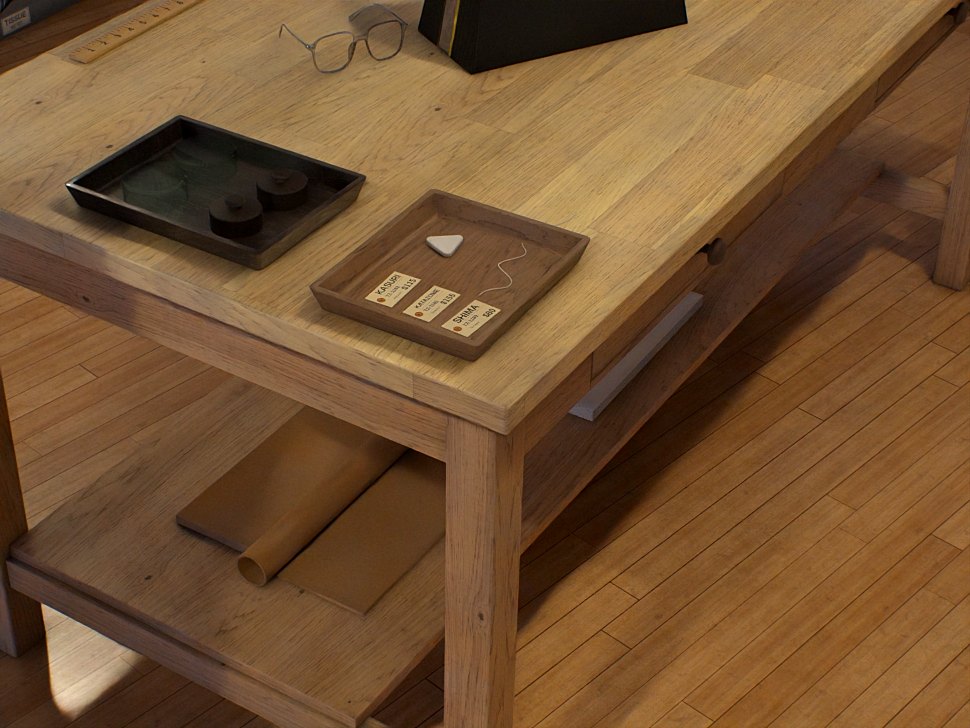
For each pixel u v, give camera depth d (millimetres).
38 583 2385
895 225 3524
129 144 2016
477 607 1884
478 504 1802
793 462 2897
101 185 1977
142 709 2427
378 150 2077
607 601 2618
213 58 2270
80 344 3138
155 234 1914
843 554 2713
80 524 2436
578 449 2591
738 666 2513
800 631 2574
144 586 2336
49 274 2047
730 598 2628
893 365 3128
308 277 1848
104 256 1891
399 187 2007
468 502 1809
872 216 3552
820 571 2681
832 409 3018
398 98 2187
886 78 2498
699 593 2636
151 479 2518
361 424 1873
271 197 1936
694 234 1940
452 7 2255
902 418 3000
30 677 2473
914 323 3238
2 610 2454
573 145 2095
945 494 2836
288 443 2565
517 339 1761
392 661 2230
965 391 3067
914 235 3494
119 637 2338
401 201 1981
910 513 2796
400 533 2422
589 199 1992
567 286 1843
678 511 2790
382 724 2170
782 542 2734
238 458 2560
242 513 2435
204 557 2384
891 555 2714
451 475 1803
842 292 3320
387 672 2214
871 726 2425
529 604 2610
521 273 1849
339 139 2098
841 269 3386
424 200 1925
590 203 1984
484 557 1838
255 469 2515
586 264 1879
